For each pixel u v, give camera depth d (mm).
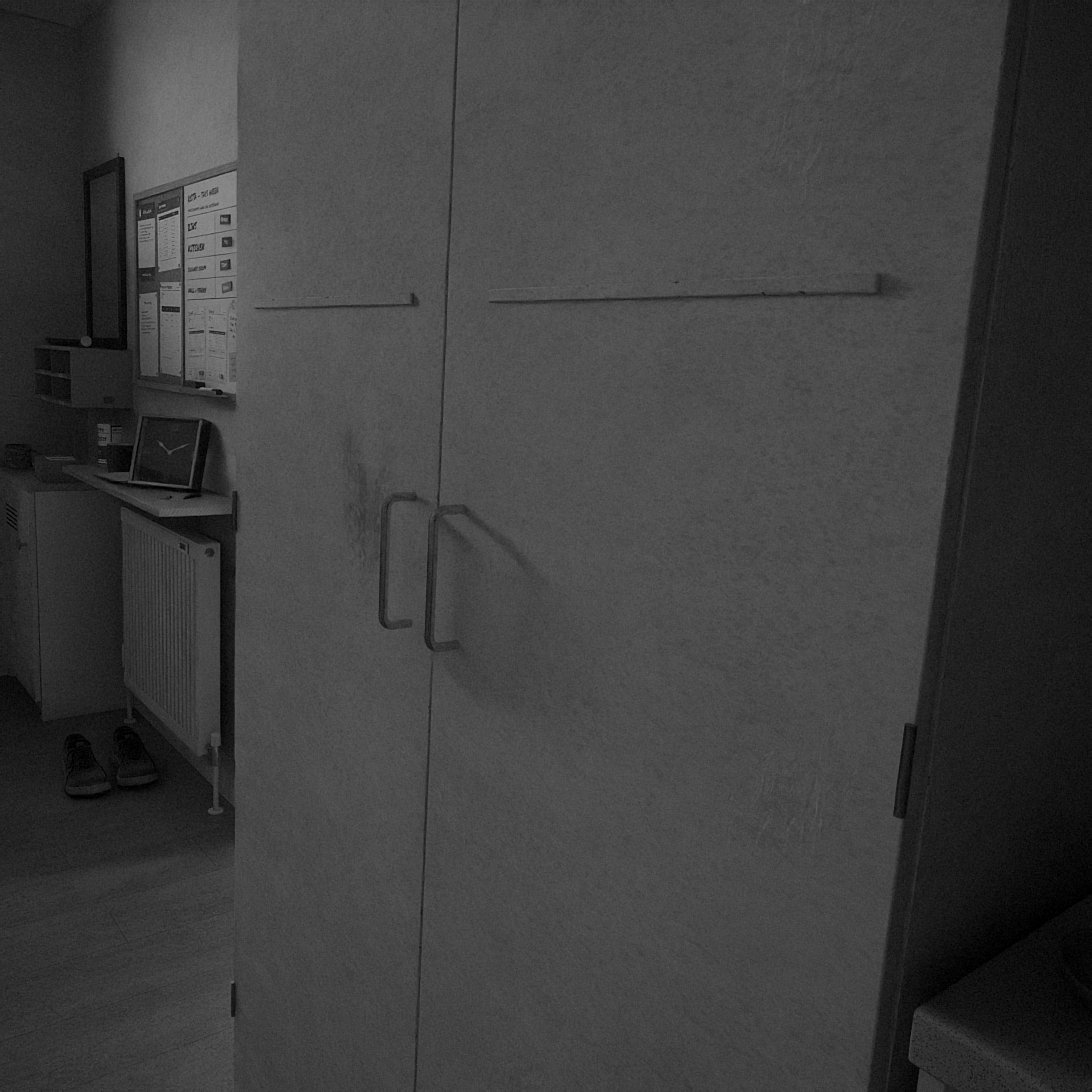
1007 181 556
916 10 570
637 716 794
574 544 842
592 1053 868
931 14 563
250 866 1489
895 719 611
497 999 982
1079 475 677
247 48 1305
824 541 643
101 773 2794
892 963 635
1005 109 542
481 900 993
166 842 2528
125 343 3290
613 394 792
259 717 1423
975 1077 584
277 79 1240
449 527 995
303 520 1263
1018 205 565
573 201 815
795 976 685
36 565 3194
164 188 2857
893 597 606
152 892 2293
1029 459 627
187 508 2437
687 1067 775
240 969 1552
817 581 649
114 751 2973
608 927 840
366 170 1079
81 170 3586
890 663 611
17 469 3485
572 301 824
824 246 629
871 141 598
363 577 1146
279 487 1315
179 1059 1760
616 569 803
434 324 992
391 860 1137
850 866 644
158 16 2855
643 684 786
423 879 1085
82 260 3640
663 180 734
